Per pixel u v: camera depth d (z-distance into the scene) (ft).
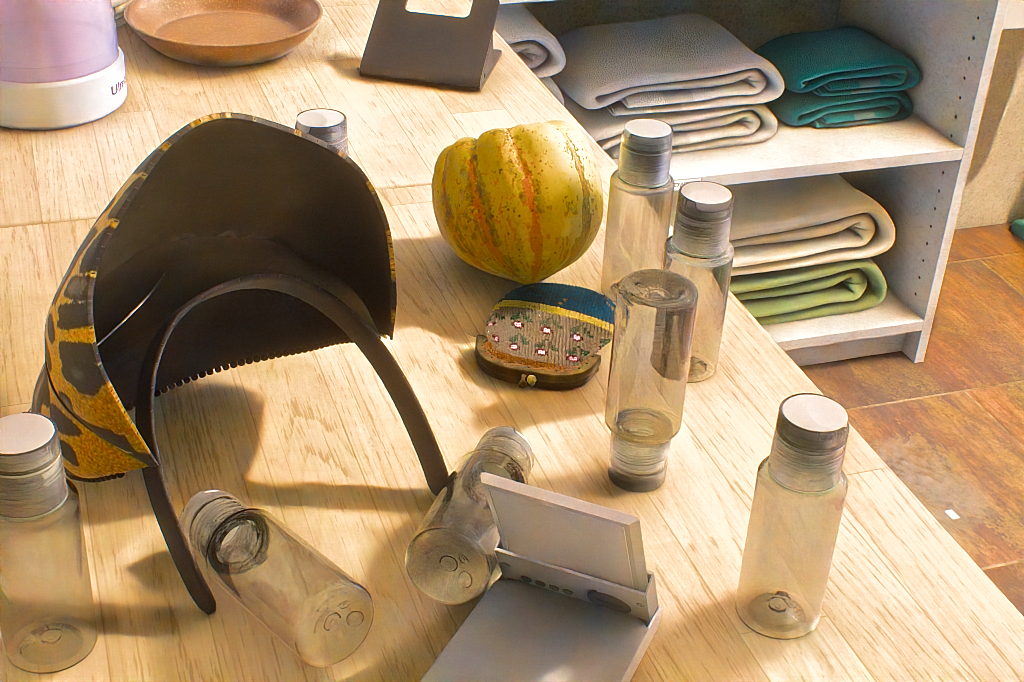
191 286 2.232
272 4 3.754
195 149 1.899
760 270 7.585
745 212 7.600
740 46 7.232
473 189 2.496
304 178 2.028
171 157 1.884
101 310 2.117
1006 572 6.574
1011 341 8.331
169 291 2.216
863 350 8.079
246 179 2.016
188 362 2.301
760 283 7.643
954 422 7.591
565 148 2.513
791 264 7.636
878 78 7.464
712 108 7.140
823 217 7.561
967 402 7.761
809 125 7.543
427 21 3.489
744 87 7.111
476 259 2.560
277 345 2.306
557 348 2.401
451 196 2.522
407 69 3.424
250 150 1.941
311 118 2.431
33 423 1.655
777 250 7.590
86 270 1.723
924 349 8.044
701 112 7.110
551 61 6.722
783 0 8.198
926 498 7.018
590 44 7.231
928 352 8.181
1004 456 7.351
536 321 2.471
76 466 1.905
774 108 7.558
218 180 2.001
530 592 1.871
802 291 7.800
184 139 1.839
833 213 7.583
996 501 7.025
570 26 7.849
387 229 2.007
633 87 6.929
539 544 1.773
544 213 2.483
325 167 1.989
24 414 1.670
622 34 7.387
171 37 3.583
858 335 7.825
